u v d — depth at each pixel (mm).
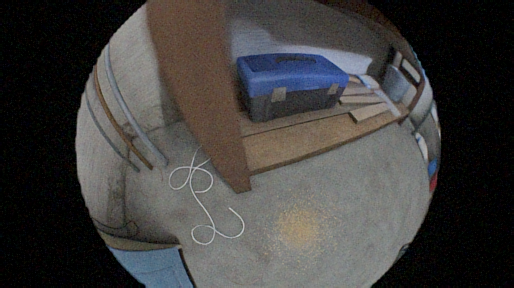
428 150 558
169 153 650
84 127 189
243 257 401
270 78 327
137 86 453
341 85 406
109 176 393
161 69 84
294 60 397
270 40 522
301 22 446
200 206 512
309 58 382
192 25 64
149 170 589
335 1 212
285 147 418
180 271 261
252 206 521
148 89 504
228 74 117
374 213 453
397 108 600
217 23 70
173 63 85
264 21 425
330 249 397
